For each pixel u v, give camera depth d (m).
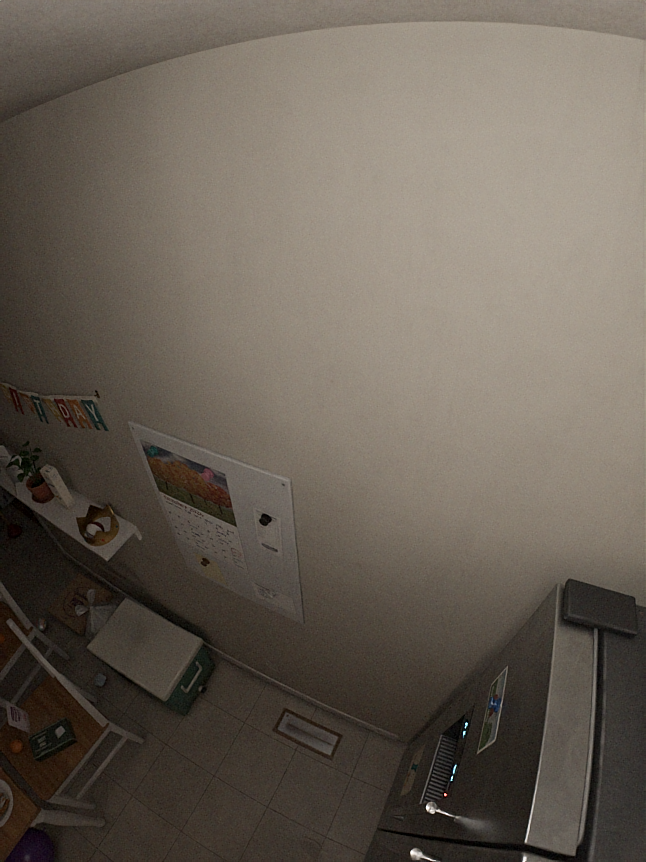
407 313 0.498
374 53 0.330
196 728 1.761
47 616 2.179
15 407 1.269
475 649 0.906
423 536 0.735
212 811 1.454
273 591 1.152
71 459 1.331
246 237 0.528
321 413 0.664
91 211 0.613
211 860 1.283
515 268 0.408
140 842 1.307
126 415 0.954
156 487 1.087
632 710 0.405
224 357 0.685
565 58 0.267
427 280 0.461
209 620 1.723
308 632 1.273
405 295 0.485
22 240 0.744
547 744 0.393
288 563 1.002
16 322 0.960
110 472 1.217
